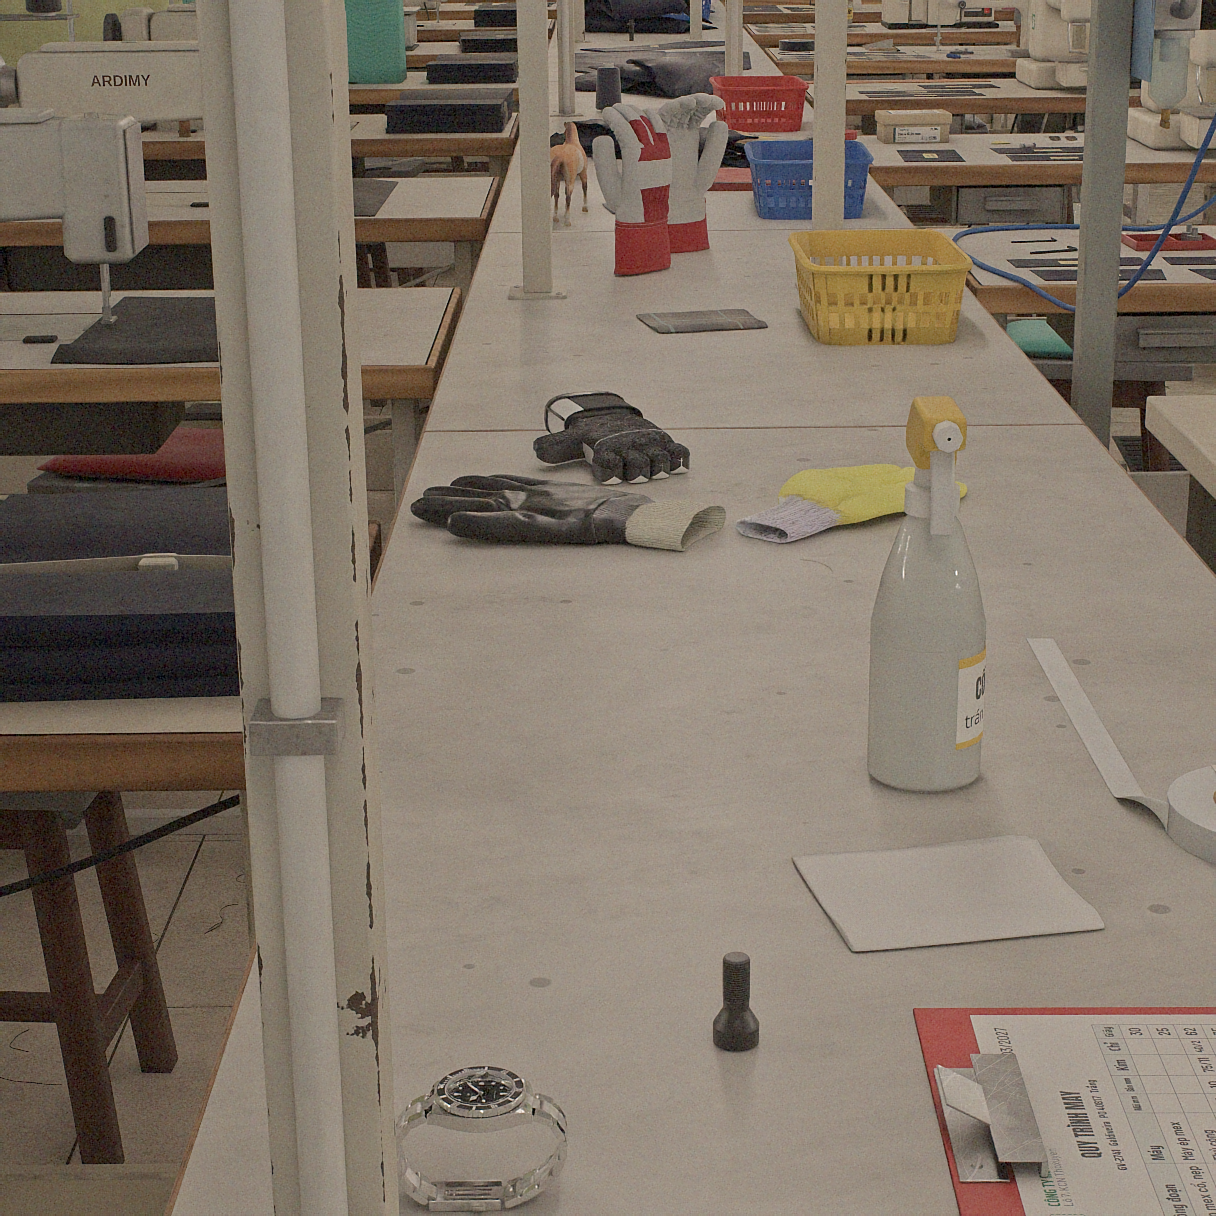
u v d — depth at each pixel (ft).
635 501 6.652
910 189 24.641
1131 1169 3.359
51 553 5.915
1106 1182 3.327
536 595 6.089
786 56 23.326
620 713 5.230
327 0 2.213
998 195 14.820
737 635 5.753
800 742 5.045
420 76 21.588
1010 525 6.685
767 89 16.563
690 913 4.225
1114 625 5.796
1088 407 8.544
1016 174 14.753
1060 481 7.156
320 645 2.411
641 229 10.818
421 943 4.118
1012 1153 3.345
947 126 15.915
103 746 5.114
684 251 11.505
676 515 6.502
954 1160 3.391
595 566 6.336
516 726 5.158
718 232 12.130
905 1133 3.483
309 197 2.268
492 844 4.534
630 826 4.612
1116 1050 3.696
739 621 5.860
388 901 4.288
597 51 24.224
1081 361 8.491
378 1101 2.578
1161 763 4.904
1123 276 10.666
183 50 13.231
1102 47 8.145
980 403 8.206
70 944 7.725
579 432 7.390
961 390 8.412
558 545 6.537
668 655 5.612
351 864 2.487
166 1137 8.179
